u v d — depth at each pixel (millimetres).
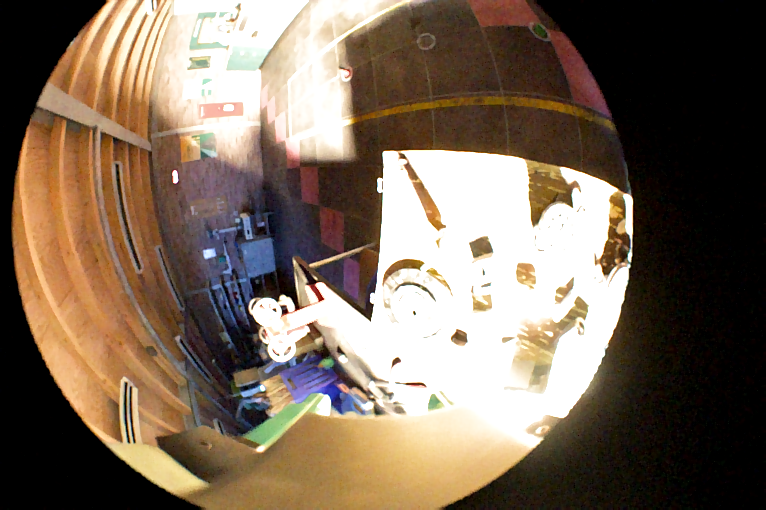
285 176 3263
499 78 504
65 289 405
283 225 3832
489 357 281
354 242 1991
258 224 4351
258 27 2077
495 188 275
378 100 1313
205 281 4245
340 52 1460
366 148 1573
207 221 4033
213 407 2170
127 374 782
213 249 4241
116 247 1549
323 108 1949
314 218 2643
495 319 286
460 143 885
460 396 340
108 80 800
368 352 777
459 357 342
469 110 760
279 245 4368
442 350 421
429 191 419
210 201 3955
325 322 1097
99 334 678
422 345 472
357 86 1446
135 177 2294
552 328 139
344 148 1819
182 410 1265
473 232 336
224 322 4758
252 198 4517
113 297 1187
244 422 2564
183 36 2196
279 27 2143
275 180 3760
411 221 345
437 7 511
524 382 128
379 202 1588
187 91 2930
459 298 379
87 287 665
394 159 488
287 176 3186
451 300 386
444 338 403
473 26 423
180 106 2973
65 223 482
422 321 465
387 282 580
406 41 880
